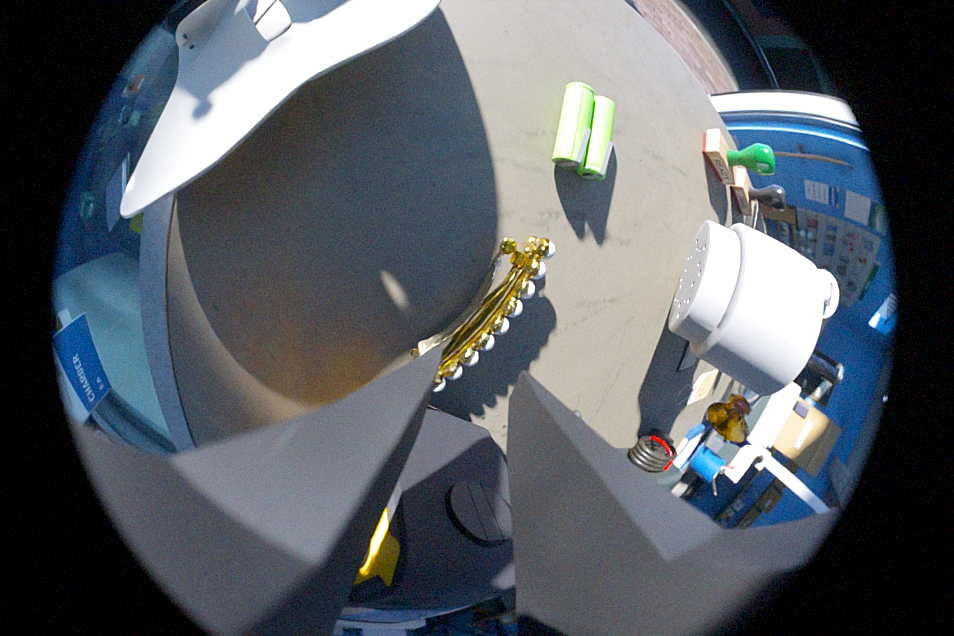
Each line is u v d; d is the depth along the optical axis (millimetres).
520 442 53
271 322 91
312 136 74
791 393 275
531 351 134
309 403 107
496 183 102
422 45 72
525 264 102
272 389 99
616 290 140
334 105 73
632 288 144
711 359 106
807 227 680
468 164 96
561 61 88
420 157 90
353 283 98
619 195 121
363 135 81
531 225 112
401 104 81
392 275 102
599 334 146
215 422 92
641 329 159
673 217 139
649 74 100
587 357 149
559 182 109
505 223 109
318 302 96
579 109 87
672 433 263
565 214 115
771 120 434
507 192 104
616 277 137
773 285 67
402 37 68
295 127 71
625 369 167
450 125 89
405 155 88
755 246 76
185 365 78
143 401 102
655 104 109
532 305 125
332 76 67
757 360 77
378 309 104
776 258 68
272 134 68
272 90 50
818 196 414
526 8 72
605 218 122
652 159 120
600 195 117
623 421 193
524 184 105
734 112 647
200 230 67
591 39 86
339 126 77
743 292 79
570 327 137
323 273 93
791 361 59
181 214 60
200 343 80
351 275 97
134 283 209
